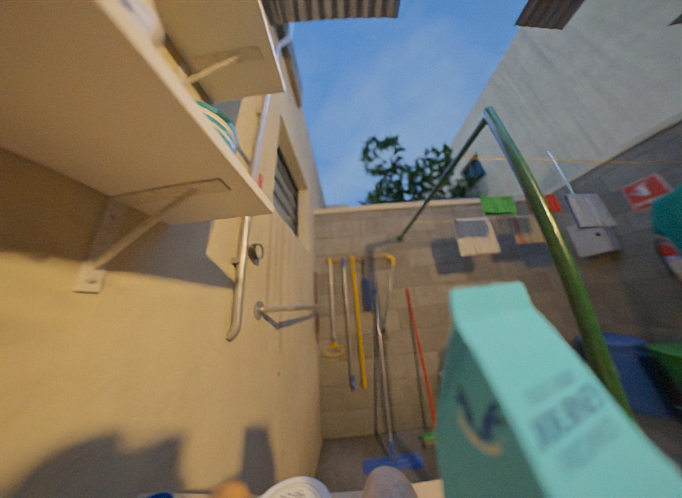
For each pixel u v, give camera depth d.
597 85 1.876
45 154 0.137
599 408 0.071
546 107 2.522
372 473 0.176
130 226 0.234
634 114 1.638
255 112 0.669
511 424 0.064
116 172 0.172
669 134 0.992
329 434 1.316
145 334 0.242
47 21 0.076
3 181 0.129
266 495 0.146
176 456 0.251
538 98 2.612
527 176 0.475
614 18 1.683
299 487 0.155
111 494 0.171
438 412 0.107
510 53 2.900
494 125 0.554
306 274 1.368
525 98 2.829
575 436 0.062
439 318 1.593
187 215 0.278
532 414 0.066
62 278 0.158
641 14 1.546
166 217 0.275
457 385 0.099
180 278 0.317
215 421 0.350
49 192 0.151
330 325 1.577
